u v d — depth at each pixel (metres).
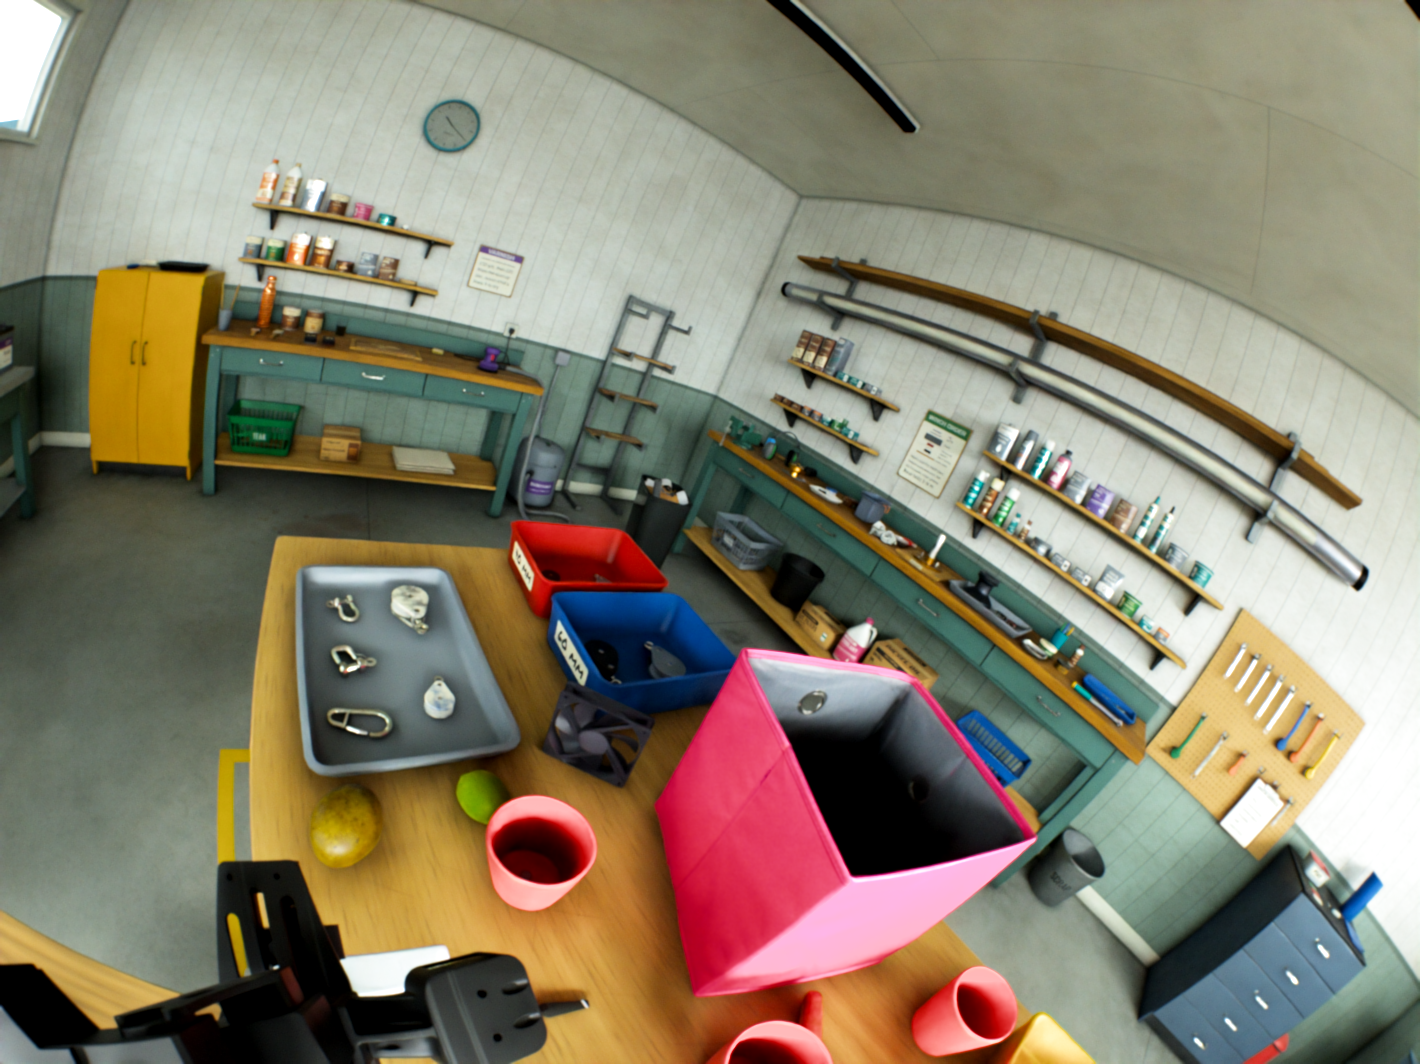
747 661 0.500
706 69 1.885
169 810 0.782
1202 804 1.316
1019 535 2.097
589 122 2.375
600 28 1.654
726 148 2.880
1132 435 1.762
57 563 1.023
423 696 0.622
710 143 2.808
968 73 1.138
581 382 3.423
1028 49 0.838
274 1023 0.076
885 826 0.573
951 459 2.544
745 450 3.077
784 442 3.483
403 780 0.502
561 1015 0.340
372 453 2.670
